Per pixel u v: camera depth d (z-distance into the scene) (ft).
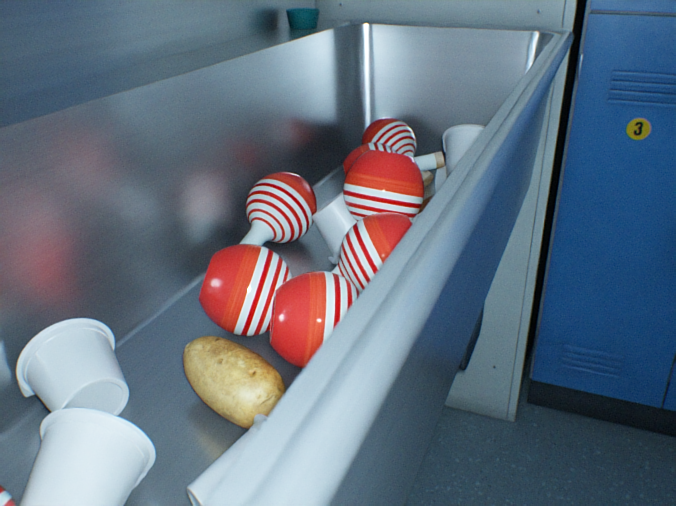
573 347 4.980
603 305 4.769
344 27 4.231
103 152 2.309
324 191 3.973
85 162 2.233
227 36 3.531
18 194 1.989
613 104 4.201
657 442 5.109
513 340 5.015
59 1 2.426
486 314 5.010
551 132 4.289
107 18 2.671
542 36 3.924
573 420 5.341
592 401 5.300
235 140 3.127
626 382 4.947
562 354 5.051
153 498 1.791
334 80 4.173
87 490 1.552
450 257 1.136
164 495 1.800
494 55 4.086
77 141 2.190
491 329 5.047
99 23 2.634
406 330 0.916
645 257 4.518
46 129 2.063
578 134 4.354
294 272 3.007
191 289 2.860
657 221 4.392
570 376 5.102
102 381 1.949
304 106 3.800
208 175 2.942
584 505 4.539
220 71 2.947
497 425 5.285
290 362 2.231
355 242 2.503
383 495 1.419
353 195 2.718
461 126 3.347
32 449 1.962
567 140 4.456
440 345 1.761
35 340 2.012
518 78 4.080
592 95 4.225
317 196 3.896
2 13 2.208
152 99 2.528
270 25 3.957
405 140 4.095
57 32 2.441
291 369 2.329
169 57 3.051
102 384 1.961
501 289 4.879
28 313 2.071
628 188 4.375
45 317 2.138
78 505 1.524
